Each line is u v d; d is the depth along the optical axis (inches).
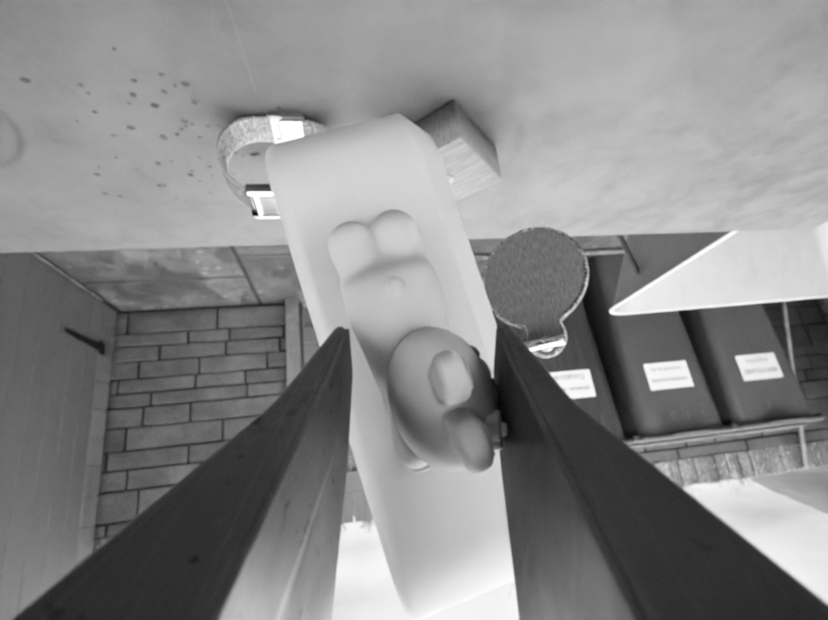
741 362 92.55
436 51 8.74
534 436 2.60
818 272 53.69
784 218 18.11
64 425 75.97
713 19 8.77
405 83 9.40
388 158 4.46
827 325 127.50
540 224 16.16
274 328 102.60
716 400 92.86
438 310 3.72
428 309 3.62
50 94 8.66
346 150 4.47
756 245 52.58
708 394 88.75
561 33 8.68
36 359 69.86
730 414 89.62
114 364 94.78
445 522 4.20
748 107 11.38
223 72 8.64
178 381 95.72
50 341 73.55
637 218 16.60
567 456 2.23
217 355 98.85
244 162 11.17
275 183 4.35
